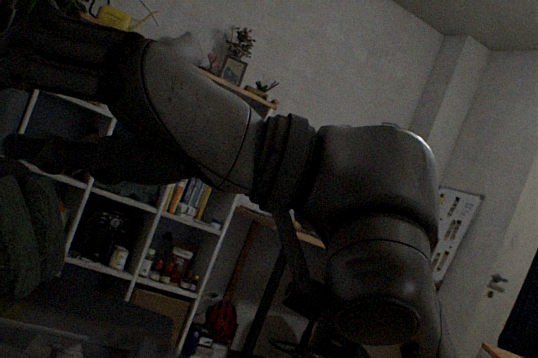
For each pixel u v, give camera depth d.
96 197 3.410
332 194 0.404
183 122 0.370
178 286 3.421
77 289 2.635
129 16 3.001
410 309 0.371
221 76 3.302
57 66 0.343
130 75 0.354
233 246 3.915
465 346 3.589
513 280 3.471
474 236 3.942
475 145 4.159
